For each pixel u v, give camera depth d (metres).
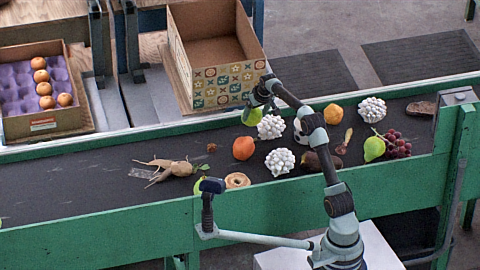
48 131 4.351
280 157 4.021
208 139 4.201
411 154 4.153
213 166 4.097
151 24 4.813
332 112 4.222
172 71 4.640
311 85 5.684
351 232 3.608
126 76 4.882
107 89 4.818
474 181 4.152
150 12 4.772
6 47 4.565
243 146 4.073
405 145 4.100
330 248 3.653
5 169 4.076
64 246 3.835
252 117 4.059
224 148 4.167
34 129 4.327
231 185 3.987
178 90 4.553
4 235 3.732
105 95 4.790
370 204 4.089
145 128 4.189
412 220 4.806
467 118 3.870
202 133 4.225
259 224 4.009
